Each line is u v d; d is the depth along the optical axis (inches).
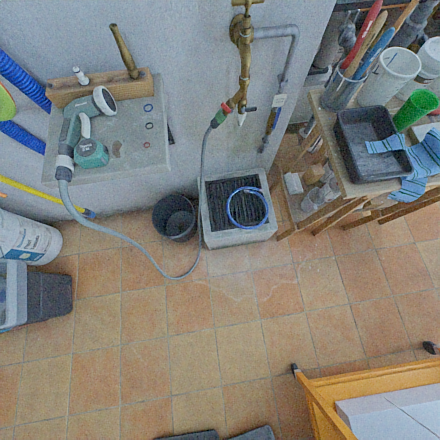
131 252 49.84
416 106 19.79
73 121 17.85
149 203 51.38
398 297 46.23
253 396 40.89
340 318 45.03
